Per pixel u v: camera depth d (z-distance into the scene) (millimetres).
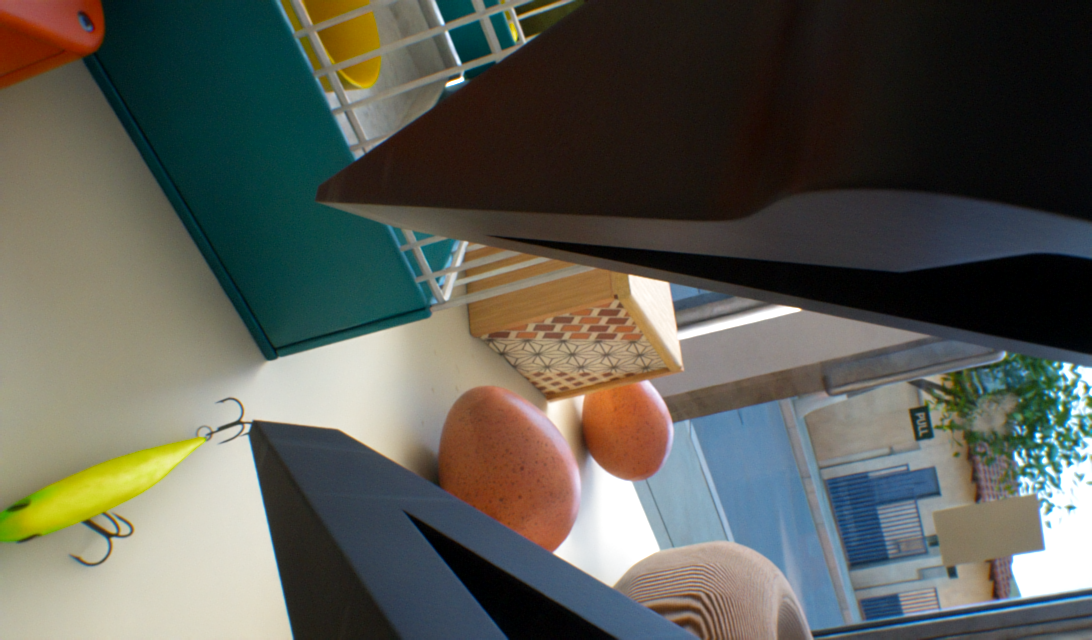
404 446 403
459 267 297
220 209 292
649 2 58
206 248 300
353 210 93
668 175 53
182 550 263
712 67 52
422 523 87
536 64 66
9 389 221
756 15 50
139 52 268
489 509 395
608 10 61
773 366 2311
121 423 252
